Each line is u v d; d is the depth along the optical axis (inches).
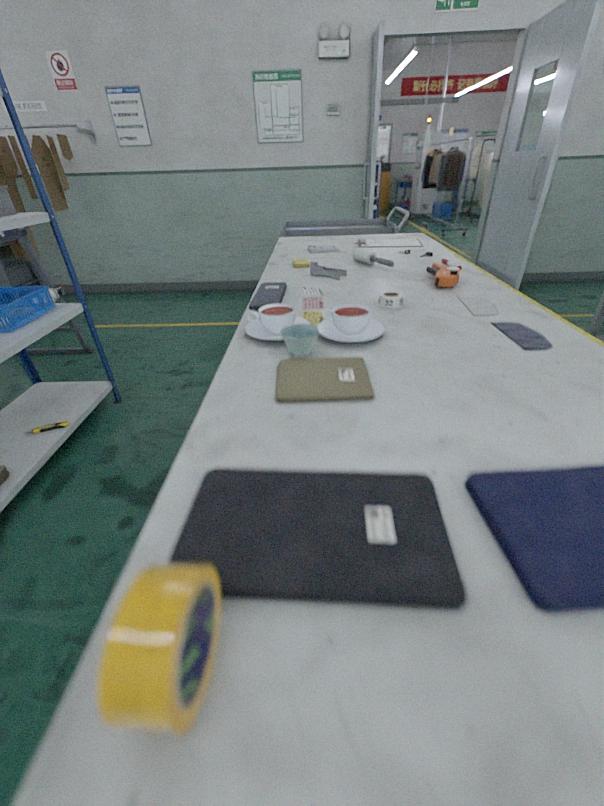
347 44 122.06
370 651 12.40
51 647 43.72
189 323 134.25
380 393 26.26
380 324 35.65
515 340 33.12
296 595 13.71
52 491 65.00
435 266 52.80
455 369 28.97
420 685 11.56
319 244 76.58
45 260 162.86
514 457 20.24
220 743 10.54
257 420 23.88
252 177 144.60
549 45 110.54
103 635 13.08
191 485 19.13
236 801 9.59
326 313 40.80
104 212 152.11
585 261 160.06
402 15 119.80
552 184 144.66
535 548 14.81
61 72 128.53
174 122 135.59
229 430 23.05
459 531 16.30
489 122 419.16
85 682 11.90
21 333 63.10
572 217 150.86
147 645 9.19
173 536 16.50
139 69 127.82
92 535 56.95
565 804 9.40
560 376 27.57
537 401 24.83
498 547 15.58
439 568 14.30
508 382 27.05
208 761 10.24
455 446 21.15
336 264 60.76
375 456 20.62
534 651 12.28
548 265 161.13
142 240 157.75
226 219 152.83
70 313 72.66
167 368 104.24
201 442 22.12
